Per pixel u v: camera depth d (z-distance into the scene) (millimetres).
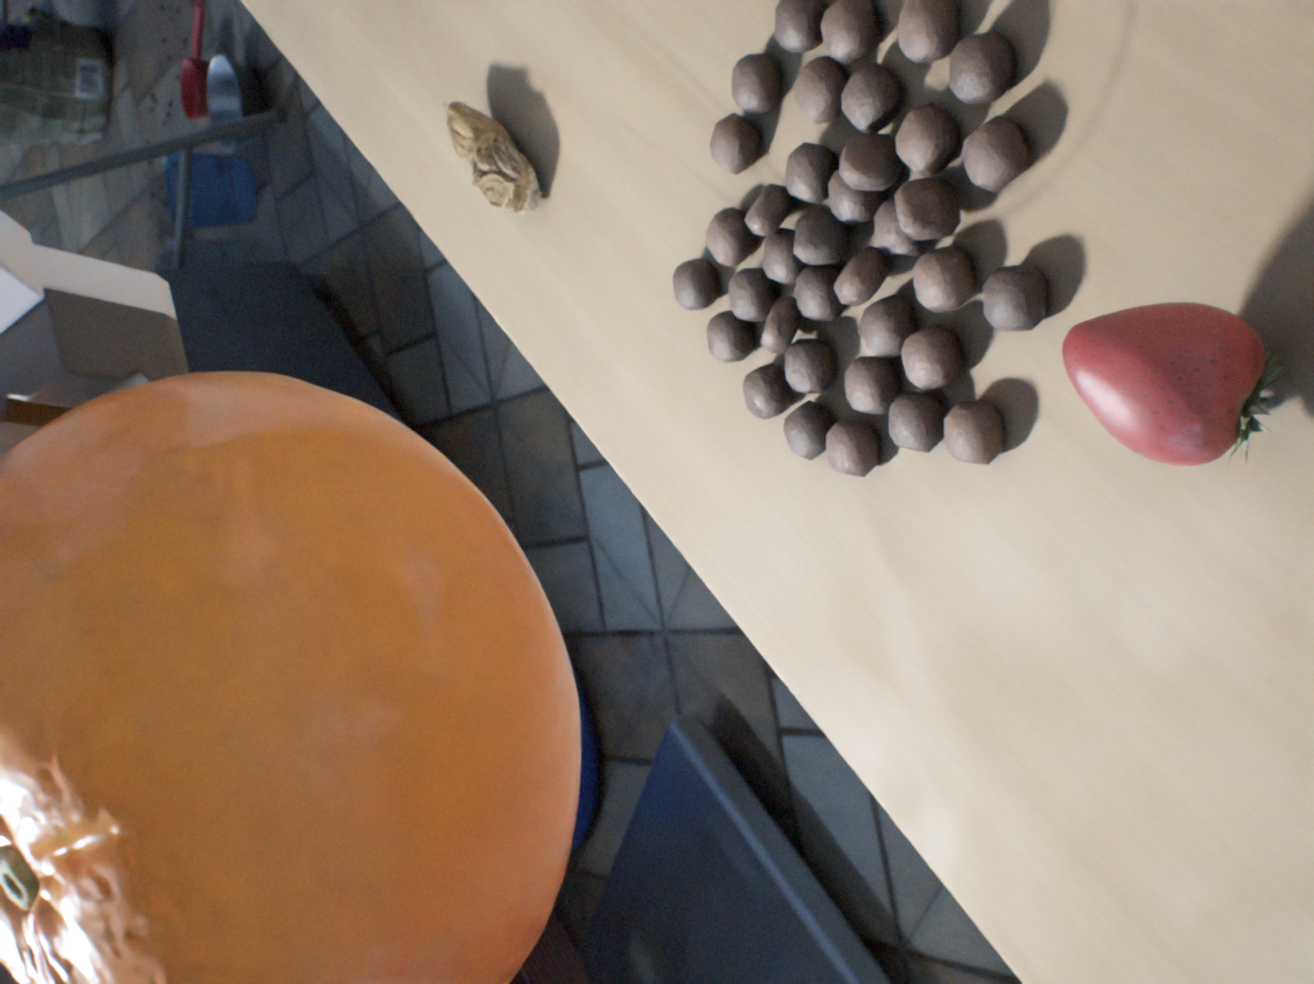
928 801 307
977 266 275
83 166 2640
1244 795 245
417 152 454
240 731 119
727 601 355
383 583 125
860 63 292
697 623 1899
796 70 308
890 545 305
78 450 134
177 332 163
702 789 1800
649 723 2030
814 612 328
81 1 3684
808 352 307
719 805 1775
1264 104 225
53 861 128
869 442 299
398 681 123
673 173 348
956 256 272
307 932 121
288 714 119
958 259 272
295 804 119
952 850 303
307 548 124
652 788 1895
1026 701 280
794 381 312
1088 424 259
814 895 1690
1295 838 239
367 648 122
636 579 2004
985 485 281
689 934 1872
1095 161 250
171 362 160
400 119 460
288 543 124
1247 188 229
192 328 2499
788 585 334
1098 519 260
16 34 3451
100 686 120
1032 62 258
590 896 2239
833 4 296
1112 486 257
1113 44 245
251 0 543
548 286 402
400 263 2465
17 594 126
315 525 125
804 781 1762
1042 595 273
